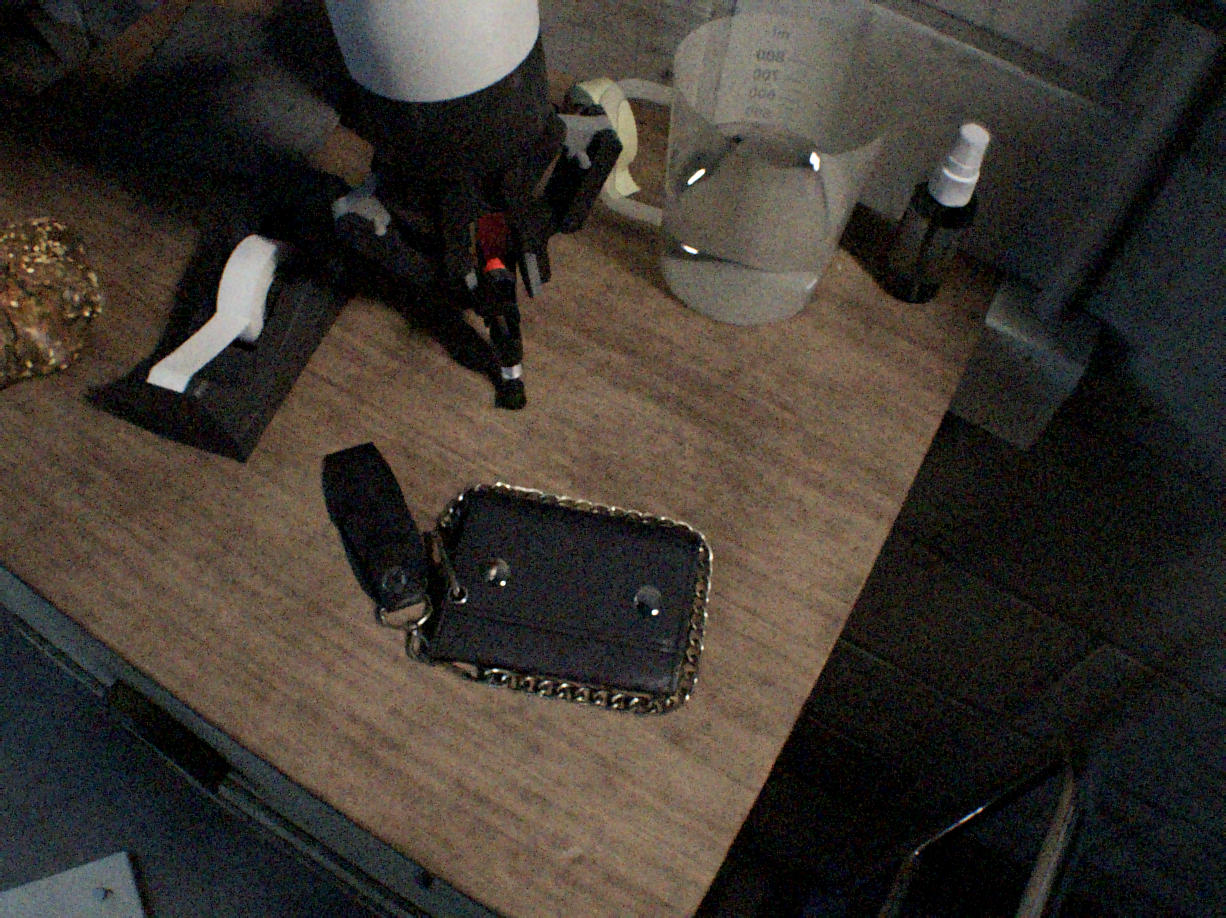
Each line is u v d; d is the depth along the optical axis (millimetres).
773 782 1416
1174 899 1106
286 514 481
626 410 526
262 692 434
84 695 1401
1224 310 536
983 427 645
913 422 536
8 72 884
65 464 485
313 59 651
